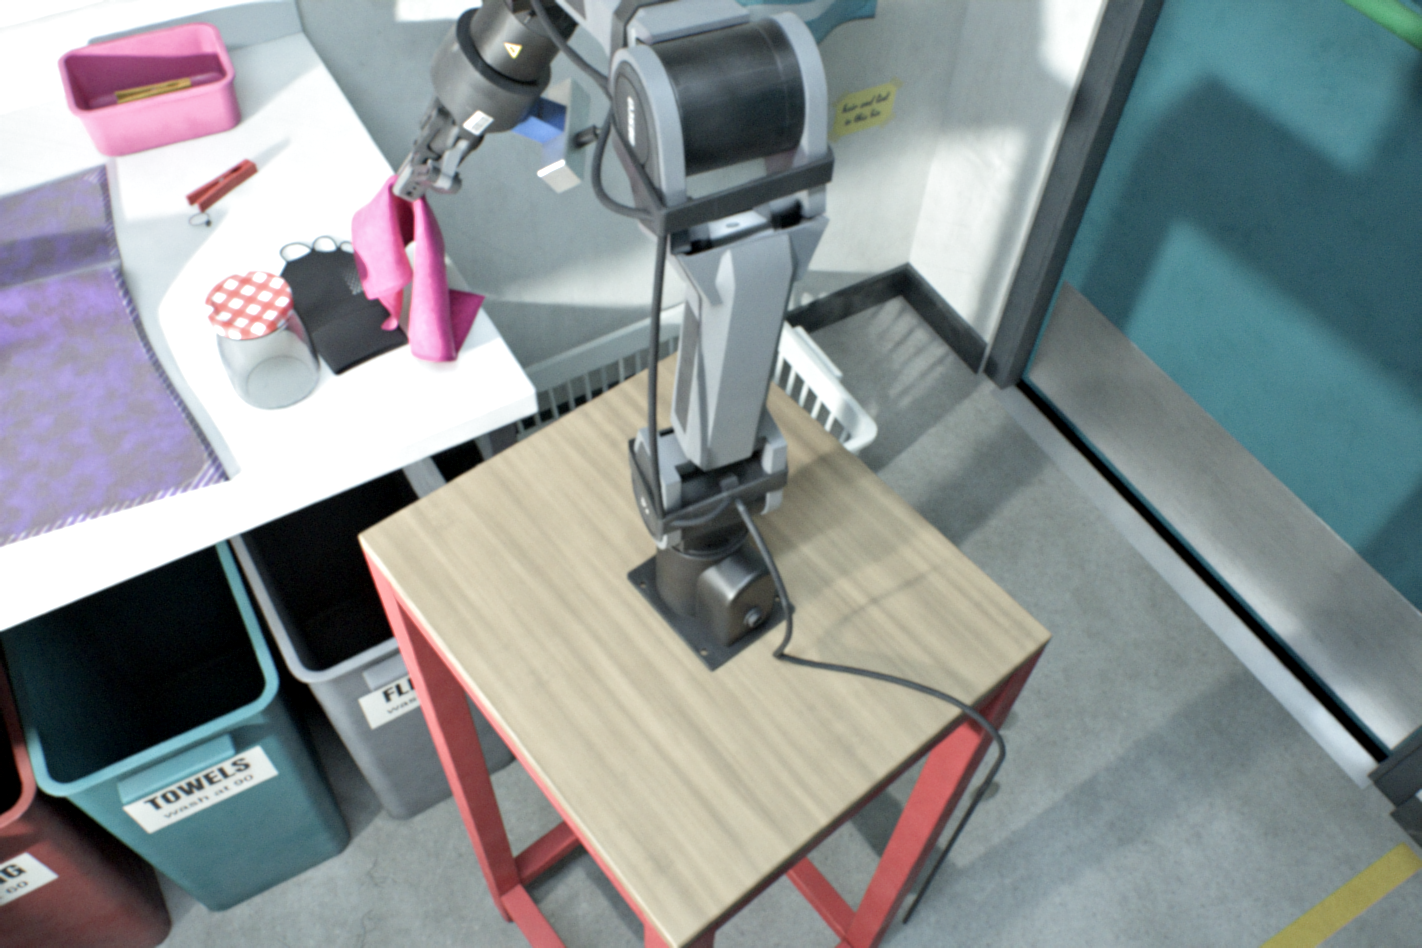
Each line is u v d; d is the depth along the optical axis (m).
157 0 1.205
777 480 0.732
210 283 1.073
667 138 0.503
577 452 0.927
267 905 1.620
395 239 0.953
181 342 1.029
